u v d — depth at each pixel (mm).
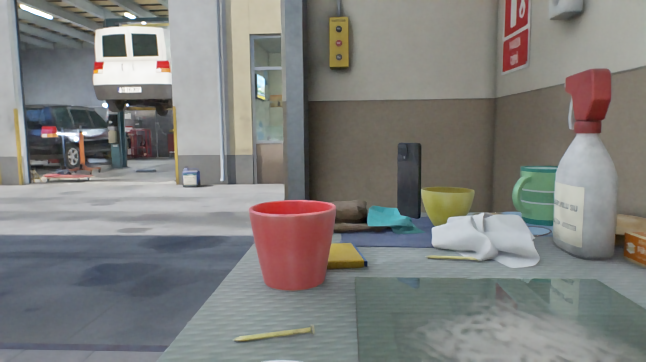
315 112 1773
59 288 2954
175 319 2447
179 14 8271
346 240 799
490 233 708
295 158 1614
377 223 869
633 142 888
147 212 5702
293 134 1605
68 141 12127
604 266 637
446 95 1737
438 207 870
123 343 2176
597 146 667
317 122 1777
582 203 660
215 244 4058
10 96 8620
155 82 9923
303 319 470
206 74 8361
